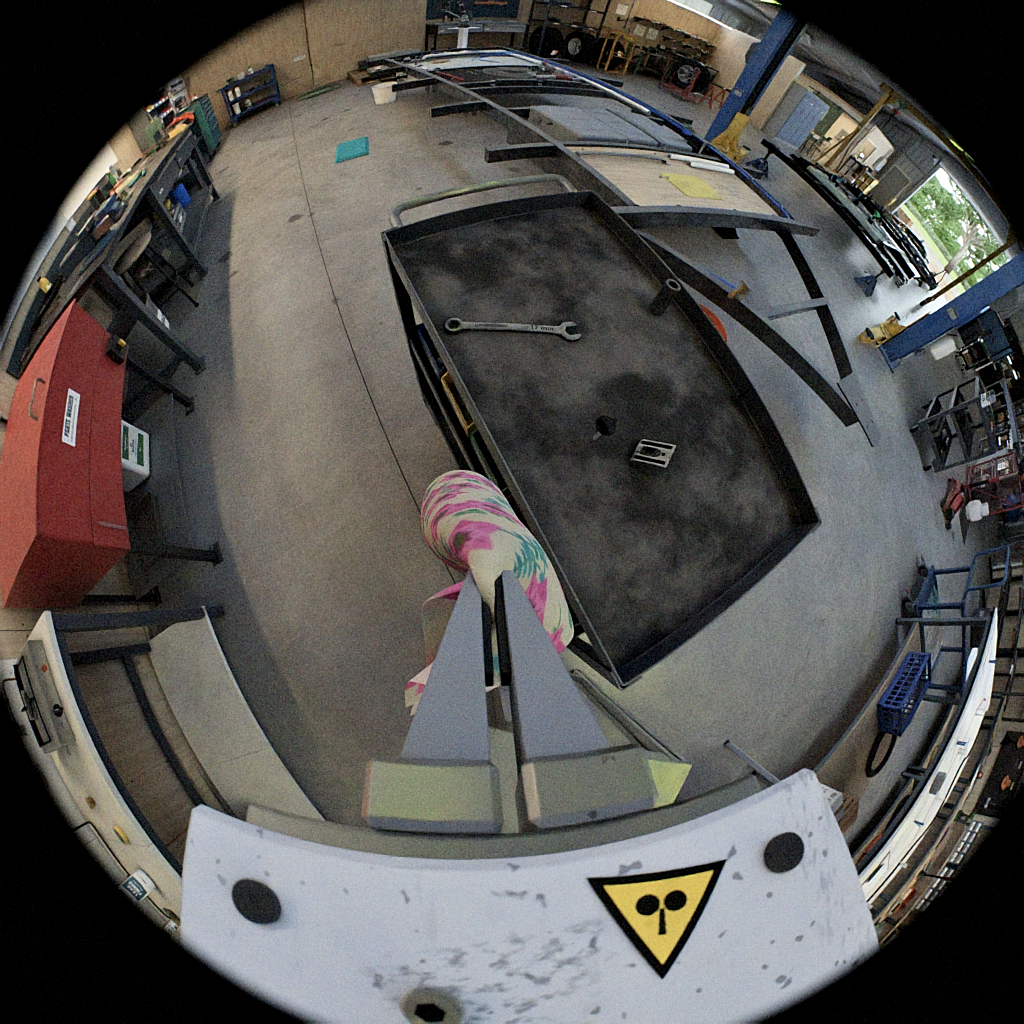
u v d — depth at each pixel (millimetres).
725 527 534
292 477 1235
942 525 1939
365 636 1185
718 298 1225
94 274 347
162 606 1020
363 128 1726
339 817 1005
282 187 1493
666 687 1312
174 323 1224
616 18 1794
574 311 562
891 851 410
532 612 81
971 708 593
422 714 53
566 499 502
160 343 992
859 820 1314
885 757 1181
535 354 535
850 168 3878
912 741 1516
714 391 578
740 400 586
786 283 1948
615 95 1540
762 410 552
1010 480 1566
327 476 1259
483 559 93
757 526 545
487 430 457
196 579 1085
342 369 1337
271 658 1100
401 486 1298
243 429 1226
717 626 1388
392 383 1359
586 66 2880
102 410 540
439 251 550
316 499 1238
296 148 1604
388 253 525
